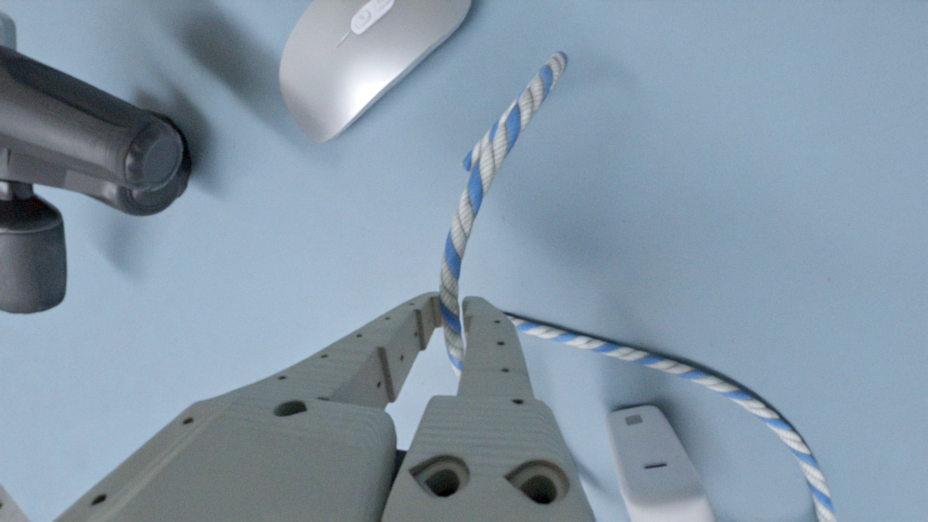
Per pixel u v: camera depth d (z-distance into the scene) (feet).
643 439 0.496
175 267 0.798
